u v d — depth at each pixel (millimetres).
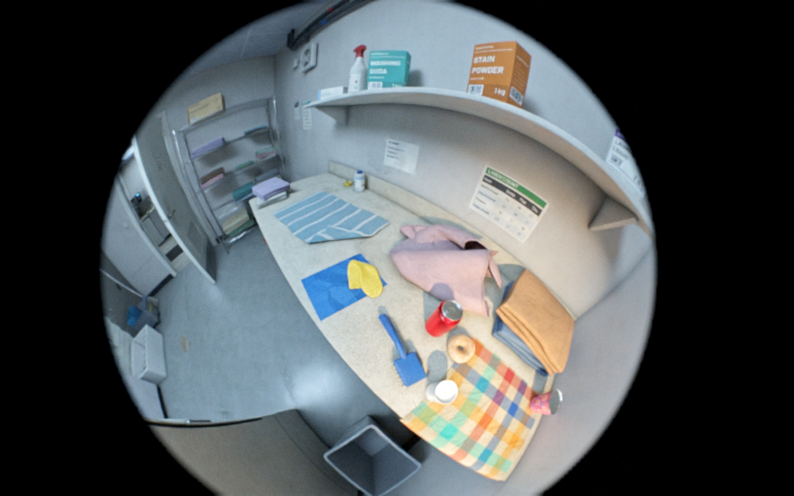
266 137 1453
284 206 807
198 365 778
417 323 450
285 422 577
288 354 1091
